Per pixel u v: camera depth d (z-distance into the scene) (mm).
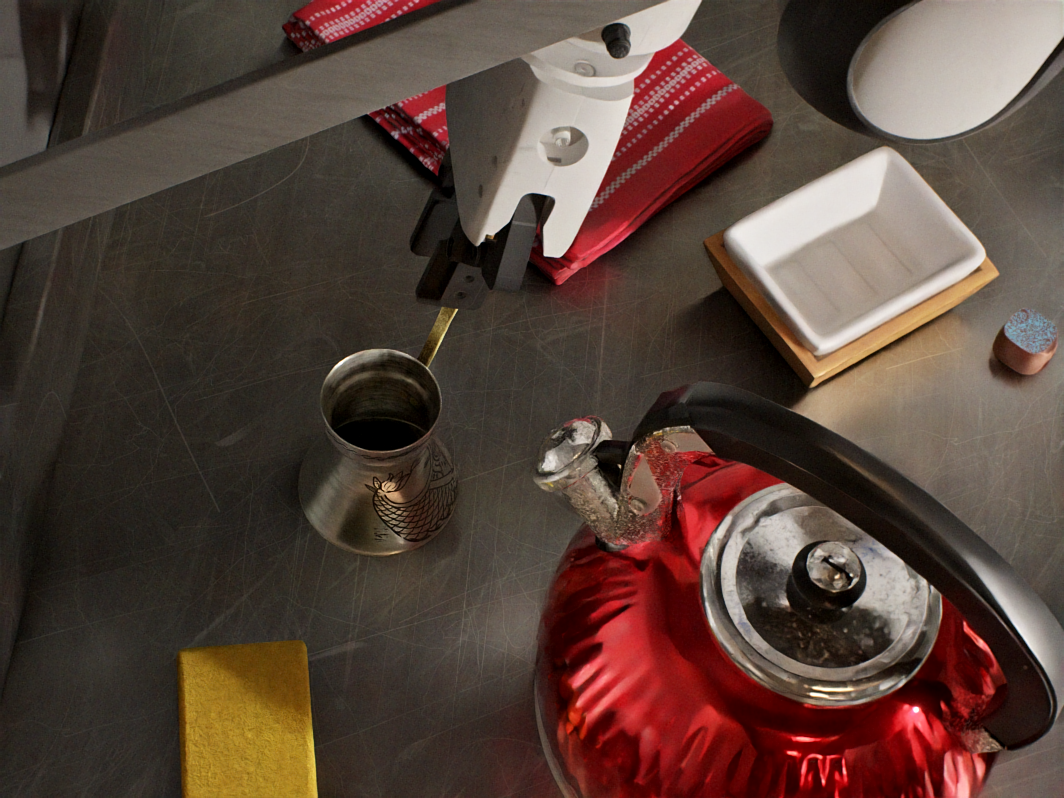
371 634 1033
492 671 1028
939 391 1124
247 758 964
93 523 1053
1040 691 867
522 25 633
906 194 1134
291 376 1103
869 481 827
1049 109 1224
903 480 831
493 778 1001
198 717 972
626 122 1184
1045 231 1180
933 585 850
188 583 1040
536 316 1131
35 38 994
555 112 863
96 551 1046
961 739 928
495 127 887
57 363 1039
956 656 926
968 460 1104
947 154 1203
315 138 1180
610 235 1133
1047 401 1125
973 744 928
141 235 1140
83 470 1068
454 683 1023
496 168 891
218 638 1027
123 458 1072
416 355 1114
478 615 1042
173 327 1113
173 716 1006
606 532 951
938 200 1123
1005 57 732
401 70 656
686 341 1129
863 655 902
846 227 1144
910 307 1107
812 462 833
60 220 741
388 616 1039
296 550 1053
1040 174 1200
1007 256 1170
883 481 828
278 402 1094
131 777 990
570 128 880
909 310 1105
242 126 687
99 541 1049
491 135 891
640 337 1129
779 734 899
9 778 986
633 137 1179
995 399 1124
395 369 1027
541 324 1129
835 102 754
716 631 903
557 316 1132
